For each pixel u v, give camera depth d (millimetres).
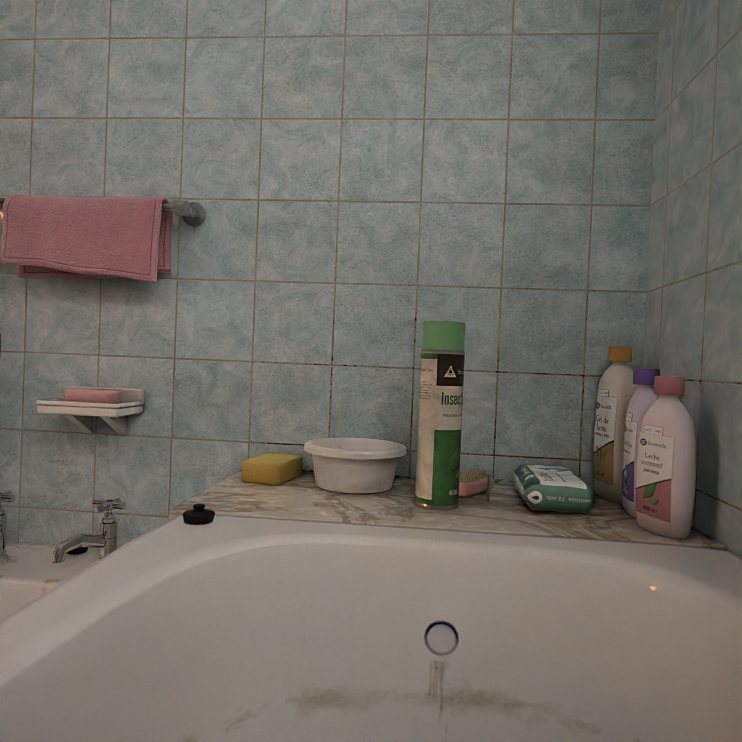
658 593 612
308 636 672
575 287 1046
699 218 844
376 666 670
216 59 1102
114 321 1125
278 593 668
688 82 899
